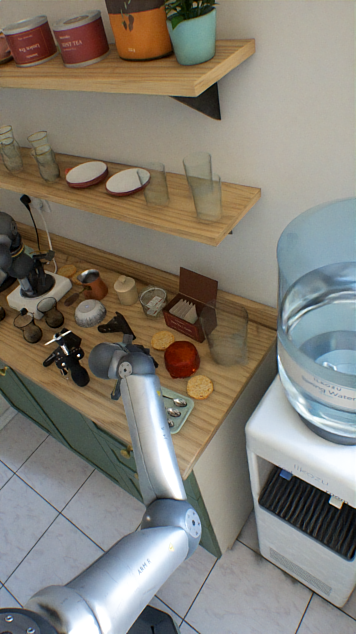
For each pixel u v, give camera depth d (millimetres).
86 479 1912
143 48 723
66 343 1217
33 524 1816
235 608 1467
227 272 1167
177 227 869
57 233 1624
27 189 1137
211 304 1176
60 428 1724
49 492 1903
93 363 838
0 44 938
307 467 829
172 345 1123
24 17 989
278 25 676
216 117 839
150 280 1389
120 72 728
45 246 1699
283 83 733
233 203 888
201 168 973
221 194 921
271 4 662
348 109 697
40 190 1114
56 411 1515
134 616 511
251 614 1446
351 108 694
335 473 792
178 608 1501
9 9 1000
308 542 1128
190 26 625
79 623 430
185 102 749
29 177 1185
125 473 1474
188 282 1204
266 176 881
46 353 1282
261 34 700
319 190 829
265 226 974
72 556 1694
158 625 1285
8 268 965
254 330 1180
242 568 1547
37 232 1646
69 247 1583
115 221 1330
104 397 1126
